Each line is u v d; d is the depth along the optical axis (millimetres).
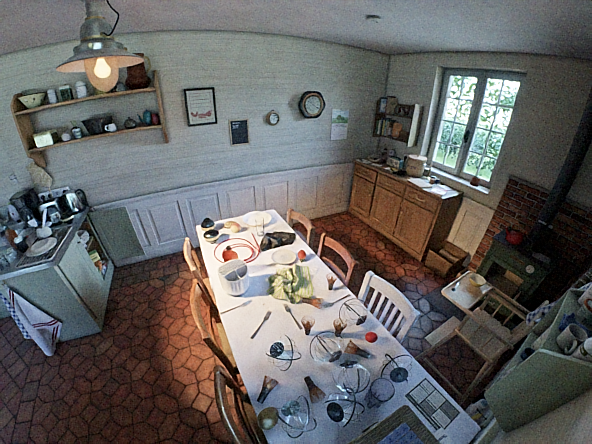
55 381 1231
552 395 409
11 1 516
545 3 647
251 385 835
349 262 1359
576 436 247
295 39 2145
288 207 3234
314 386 809
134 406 1229
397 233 2919
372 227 3358
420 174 2714
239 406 857
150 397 1307
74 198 1780
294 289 1290
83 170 1835
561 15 682
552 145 1502
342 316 1153
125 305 1985
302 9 1358
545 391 427
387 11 1269
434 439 556
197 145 2289
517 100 1736
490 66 1740
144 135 1985
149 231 2459
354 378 869
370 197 3216
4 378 1107
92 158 1832
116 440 1016
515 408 506
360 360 941
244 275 1263
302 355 963
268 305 1206
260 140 2589
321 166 3125
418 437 570
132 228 2264
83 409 1125
